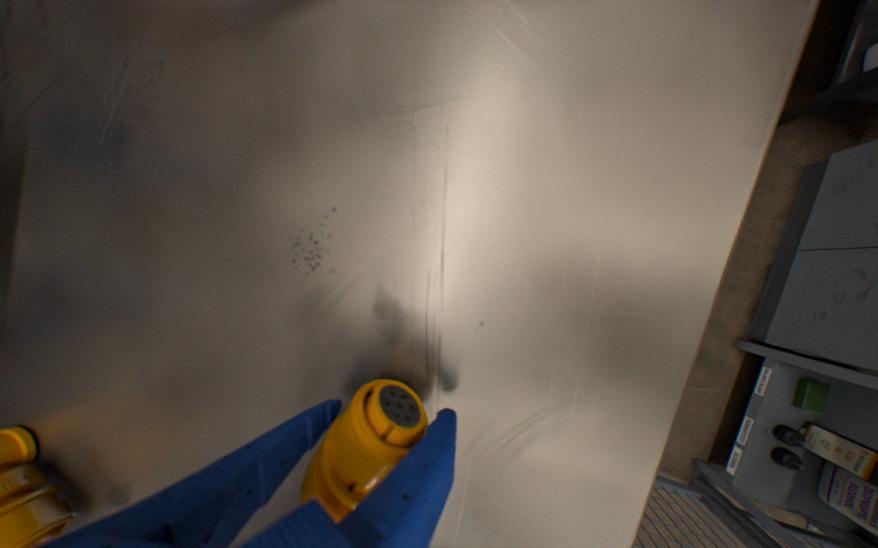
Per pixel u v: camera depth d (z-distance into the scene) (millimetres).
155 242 118
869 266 651
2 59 123
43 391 130
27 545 110
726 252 92
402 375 108
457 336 104
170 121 115
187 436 121
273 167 110
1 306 130
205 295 117
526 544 105
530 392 102
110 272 122
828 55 831
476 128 100
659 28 91
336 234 108
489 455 105
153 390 122
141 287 120
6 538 105
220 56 110
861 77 631
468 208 101
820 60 834
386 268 106
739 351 900
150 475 125
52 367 128
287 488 116
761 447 798
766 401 791
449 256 103
